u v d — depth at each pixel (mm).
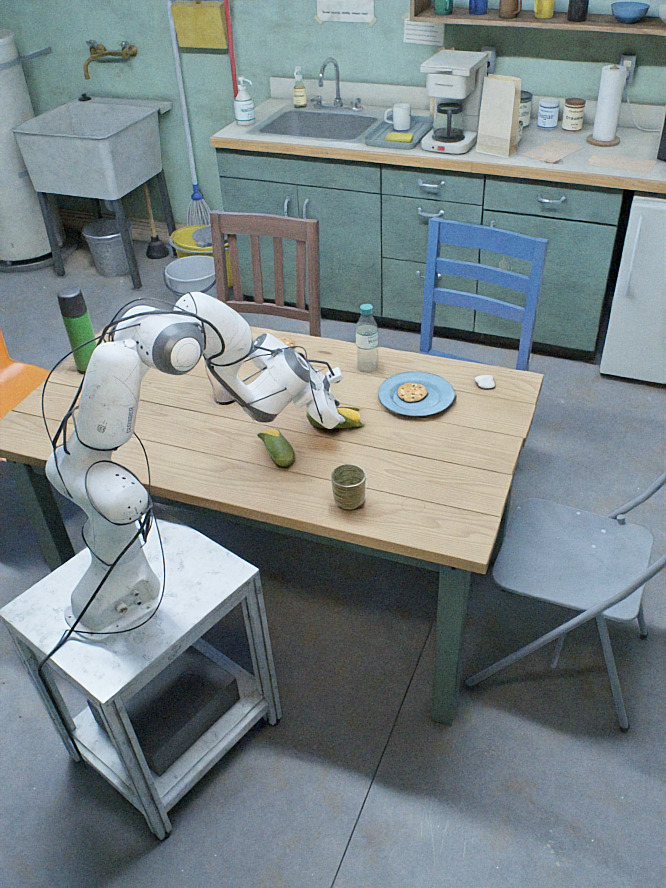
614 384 3527
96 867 1973
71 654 1701
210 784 2140
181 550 1931
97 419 1524
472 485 1940
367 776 2145
